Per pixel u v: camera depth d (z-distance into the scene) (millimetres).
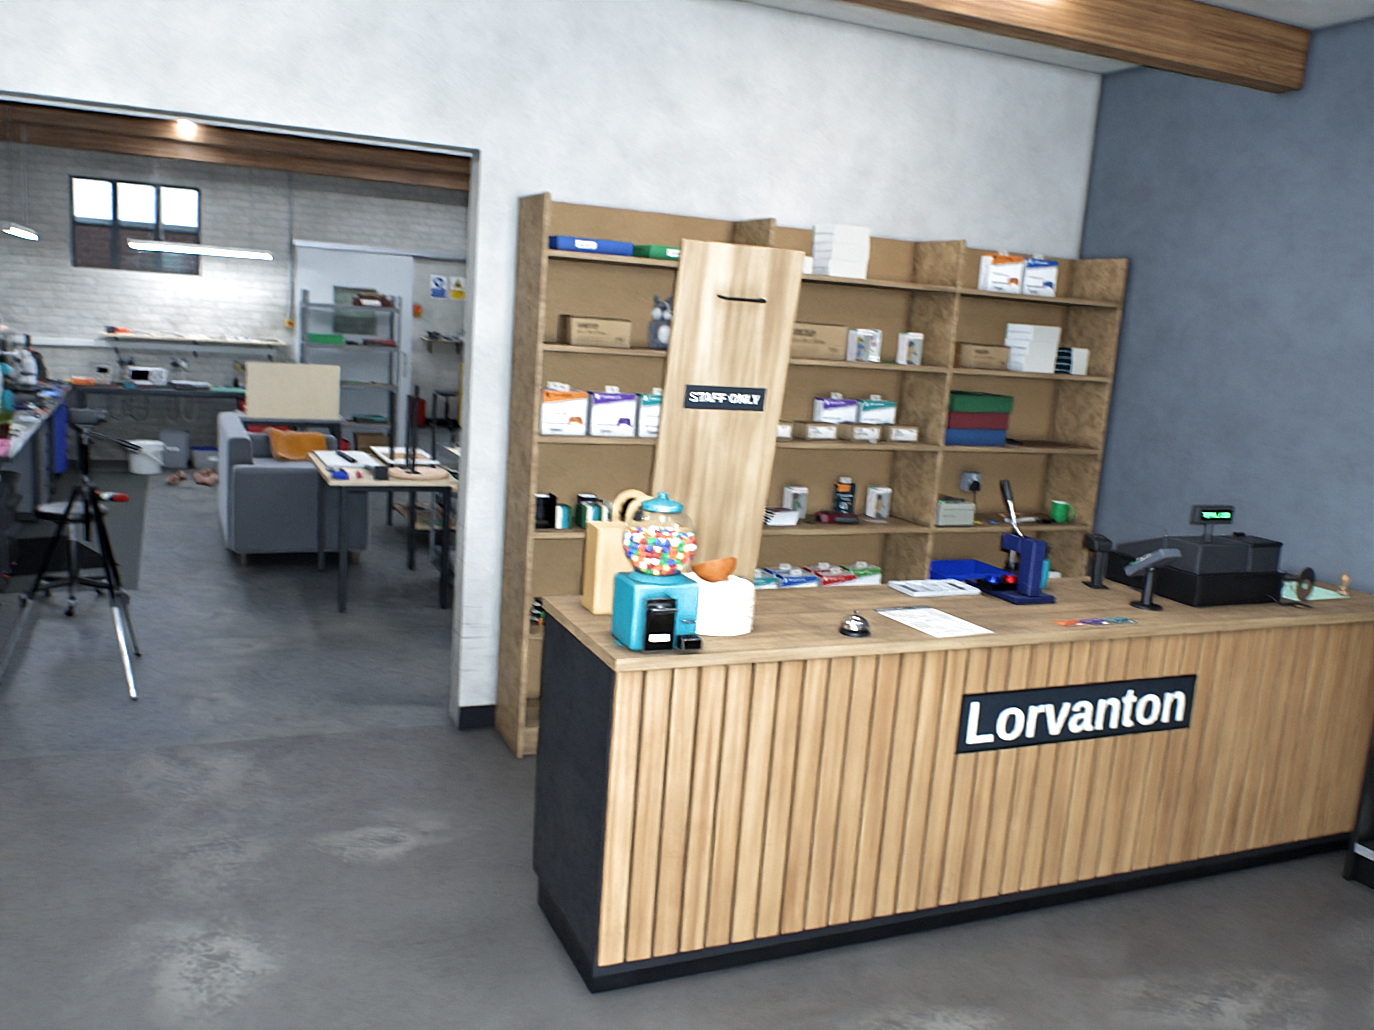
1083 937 3397
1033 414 5566
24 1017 2679
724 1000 2956
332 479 6101
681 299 3143
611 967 2927
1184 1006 3074
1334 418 4301
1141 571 3693
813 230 4791
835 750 3063
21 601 5886
